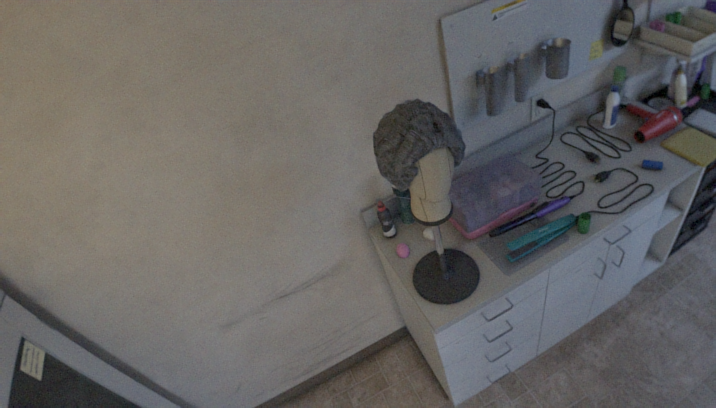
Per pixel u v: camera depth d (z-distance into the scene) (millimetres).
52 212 927
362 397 1848
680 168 1211
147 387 1461
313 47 970
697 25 1314
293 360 1741
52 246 977
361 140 1194
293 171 1161
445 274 1139
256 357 1620
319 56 990
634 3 1308
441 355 1238
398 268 1250
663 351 1587
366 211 1356
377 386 1868
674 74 1494
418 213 934
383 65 1077
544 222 1216
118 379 1235
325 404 1870
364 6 958
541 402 1608
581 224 1125
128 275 1134
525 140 1475
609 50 1377
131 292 1174
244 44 899
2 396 747
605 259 1354
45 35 708
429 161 778
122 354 1307
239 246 1243
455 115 1266
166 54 840
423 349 1669
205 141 999
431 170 792
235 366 1600
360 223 1403
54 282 1039
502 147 1445
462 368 1379
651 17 1370
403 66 1103
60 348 1042
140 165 962
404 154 755
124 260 1099
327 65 1013
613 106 1374
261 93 986
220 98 950
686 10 1406
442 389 1773
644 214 1276
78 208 953
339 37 981
